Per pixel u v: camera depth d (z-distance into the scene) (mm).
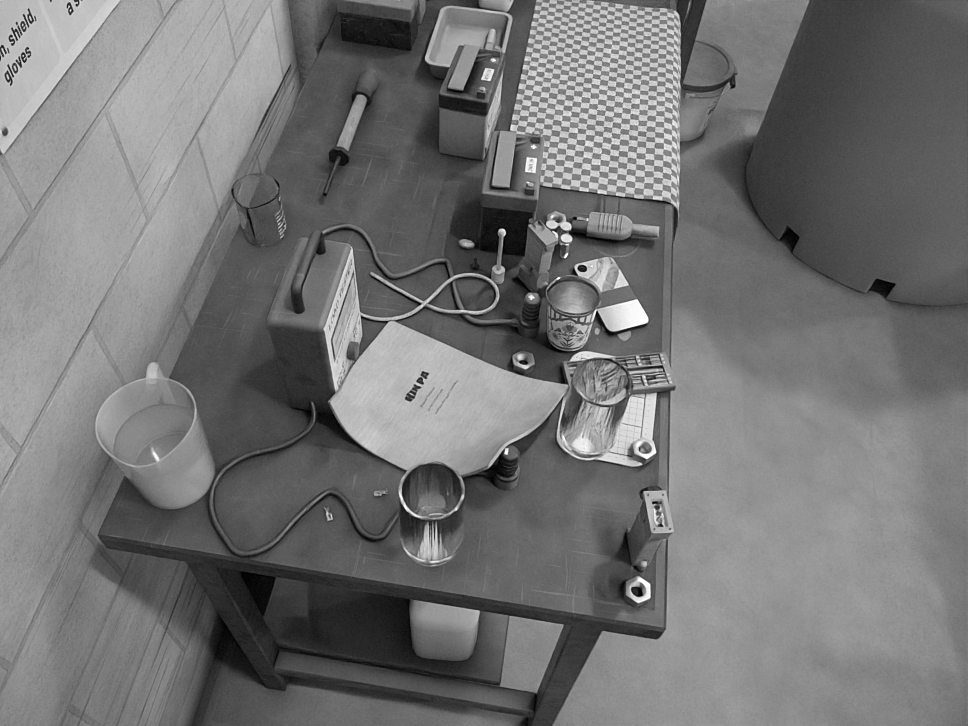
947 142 2080
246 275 1290
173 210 1288
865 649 1890
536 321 1226
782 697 1818
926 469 2180
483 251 1344
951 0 1876
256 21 1509
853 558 2021
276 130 1707
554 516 1072
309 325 989
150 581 1410
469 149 1457
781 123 2517
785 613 1932
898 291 2489
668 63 1666
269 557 1022
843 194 2361
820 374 2350
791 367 2360
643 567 1020
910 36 1982
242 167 1550
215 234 1469
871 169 2252
